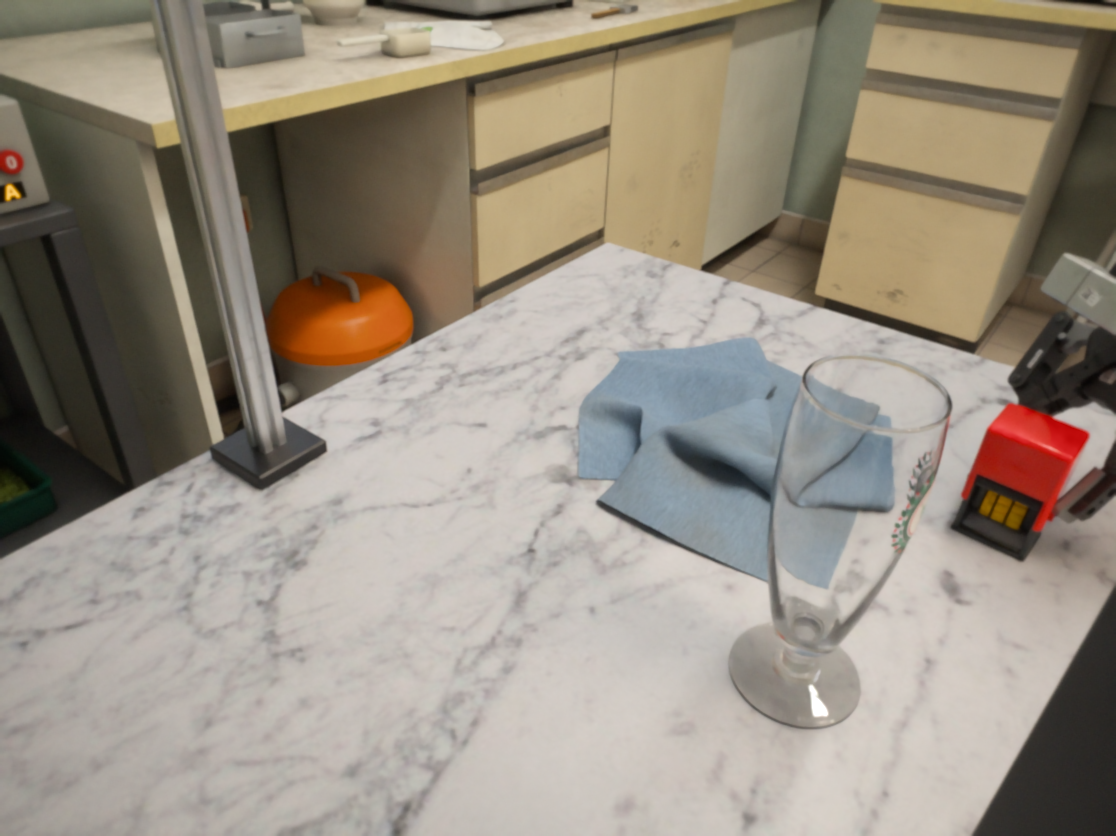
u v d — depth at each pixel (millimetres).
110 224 1199
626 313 821
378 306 1674
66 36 1436
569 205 1837
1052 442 504
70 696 436
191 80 454
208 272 1886
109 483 1430
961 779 411
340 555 529
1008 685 459
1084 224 2410
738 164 2504
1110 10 1718
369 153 1711
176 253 1151
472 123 1508
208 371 1973
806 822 390
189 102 458
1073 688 245
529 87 1587
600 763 412
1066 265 494
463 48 1438
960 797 403
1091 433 668
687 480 589
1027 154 1919
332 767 407
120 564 517
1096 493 507
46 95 1145
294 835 378
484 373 718
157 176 1090
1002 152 1948
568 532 553
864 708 444
